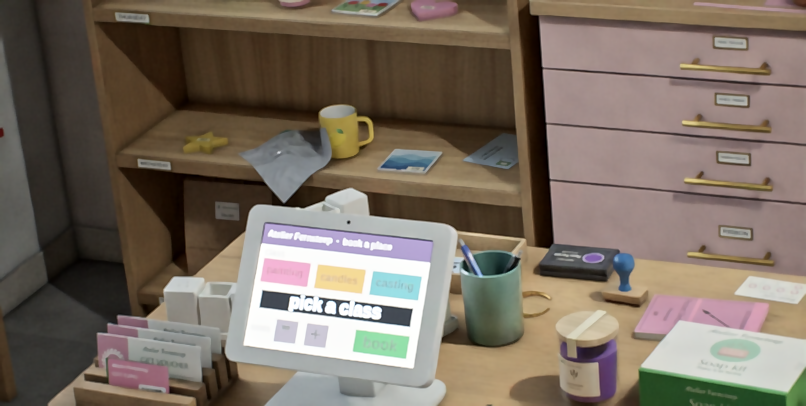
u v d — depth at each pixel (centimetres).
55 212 512.0
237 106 479.6
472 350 263.5
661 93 392.3
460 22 415.8
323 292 246.4
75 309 494.9
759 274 275.9
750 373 239.7
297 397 254.1
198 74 481.5
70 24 494.0
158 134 467.8
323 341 245.1
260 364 247.6
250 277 250.3
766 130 381.7
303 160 444.6
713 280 275.5
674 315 265.1
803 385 240.0
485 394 252.9
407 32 415.5
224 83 479.6
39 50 499.2
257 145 456.6
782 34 377.4
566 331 245.9
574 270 278.8
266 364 247.3
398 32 416.4
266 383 260.4
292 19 426.8
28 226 502.1
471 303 262.3
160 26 471.3
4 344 451.7
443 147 446.1
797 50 377.5
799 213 390.7
